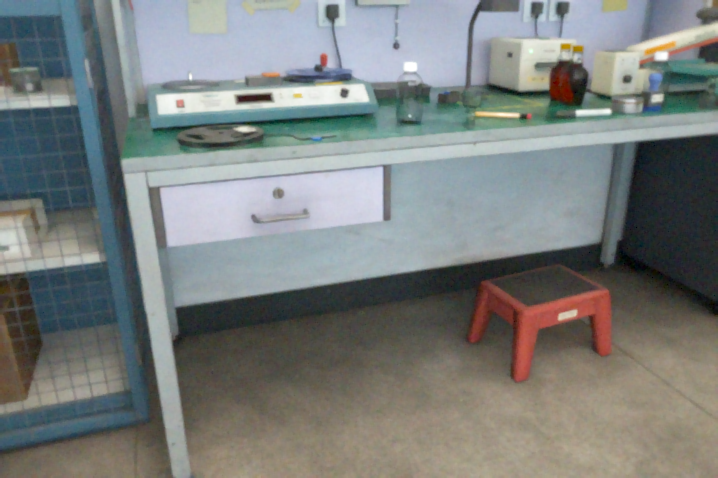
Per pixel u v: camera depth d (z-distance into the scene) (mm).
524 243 2390
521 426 1607
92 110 1301
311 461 1493
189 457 1511
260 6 1719
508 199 2291
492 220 2302
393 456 1506
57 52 1630
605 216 2472
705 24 1771
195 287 2018
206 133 1249
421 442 1553
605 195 2433
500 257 2377
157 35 1663
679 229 2222
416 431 1593
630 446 1531
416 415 1654
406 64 1365
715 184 2050
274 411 1677
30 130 1676
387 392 1753
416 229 2210
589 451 1515
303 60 1812
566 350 1953
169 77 1711
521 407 1682
